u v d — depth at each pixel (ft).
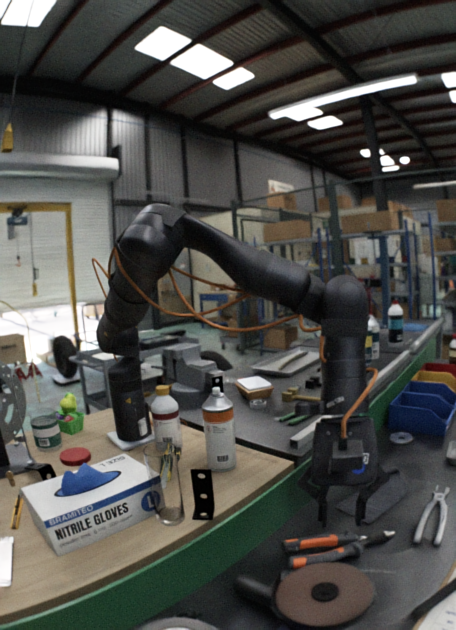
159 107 29.475
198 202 33.612
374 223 13.794
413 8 13.194
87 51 19.798
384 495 1.886
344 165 53.895
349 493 2.009
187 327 30.521
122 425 2.987
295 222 16.500
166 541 1.710
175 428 2.848
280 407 3.708
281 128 36.565
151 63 22.598
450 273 13.681
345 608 0.894
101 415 3.744
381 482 1.499
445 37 15.315
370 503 1.840
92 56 20.539
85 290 25.369
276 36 19.385
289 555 1.522
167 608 1.186
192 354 4.572
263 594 1.144
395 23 15.709
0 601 1.031
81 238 24.997
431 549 1.291
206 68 23.719
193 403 4.042
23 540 1.573
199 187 33.767
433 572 1.123
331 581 1.061
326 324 1.672
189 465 2.624
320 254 15.523
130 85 25.286
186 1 15.714
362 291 1.661
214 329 28.446
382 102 26.628
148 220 1.799
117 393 2.962
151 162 29.682
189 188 32.877
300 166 46.773
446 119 31.355
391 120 34.675
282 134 40.371
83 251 25.117
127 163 27.906
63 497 1.704
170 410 2.819
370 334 4.880
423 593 1.013
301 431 2.892
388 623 0.909
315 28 17.925
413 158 47.095
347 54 20.467
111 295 2.294
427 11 13.548
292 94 27.629
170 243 1.815
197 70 23.924
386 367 4.376
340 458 1.351
